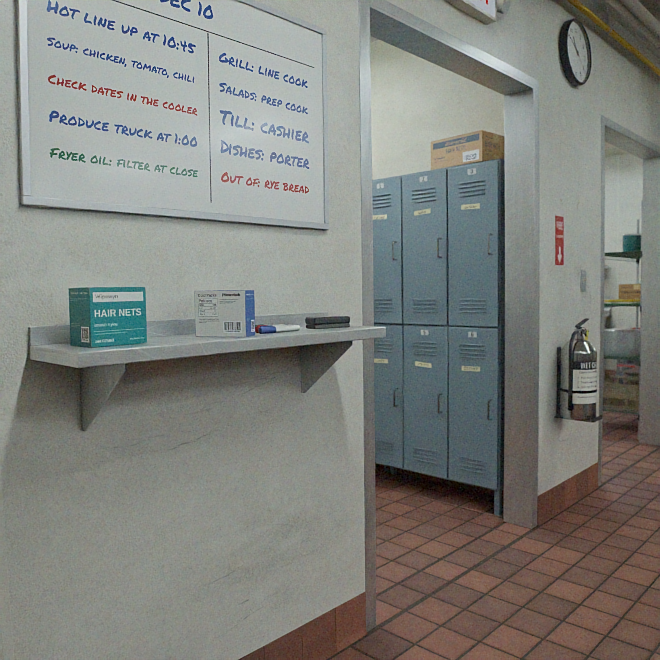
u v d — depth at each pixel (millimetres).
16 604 1294
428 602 2343
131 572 1489
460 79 3581
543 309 3060
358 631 2105
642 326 4623
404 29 2236
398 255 3563
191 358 1596
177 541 1581
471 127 3550
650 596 2336
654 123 4264
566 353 3092
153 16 1472
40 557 1329
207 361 1633
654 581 2460
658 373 4561
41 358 1257
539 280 3011
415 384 3529
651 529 2993
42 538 1332
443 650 2021
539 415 3066
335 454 2001
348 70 1988
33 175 1286
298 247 1855
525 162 2968
